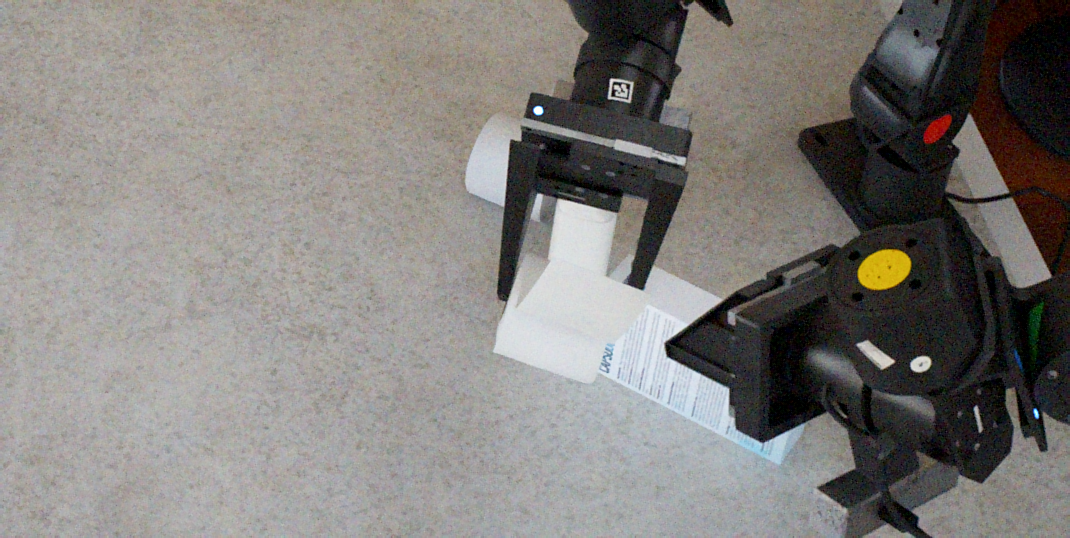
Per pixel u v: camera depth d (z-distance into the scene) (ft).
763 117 6.581
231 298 6.074
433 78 6.657
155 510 5.608
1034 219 10.645
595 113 5.058
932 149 6.059
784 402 4.521
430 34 6.784
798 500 5.670
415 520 5.606
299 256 6.180
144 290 6.086
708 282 6.150
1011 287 4.246
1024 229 6.322
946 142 6.077
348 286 6.112
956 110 5.992
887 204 6.217
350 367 5.925
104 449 5.730
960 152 6.519
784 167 6.447
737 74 6.699
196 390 5.863
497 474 5.705
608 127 5.044
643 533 5.594
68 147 6.436
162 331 5.992
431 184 6.371
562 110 5.066
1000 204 6.384
